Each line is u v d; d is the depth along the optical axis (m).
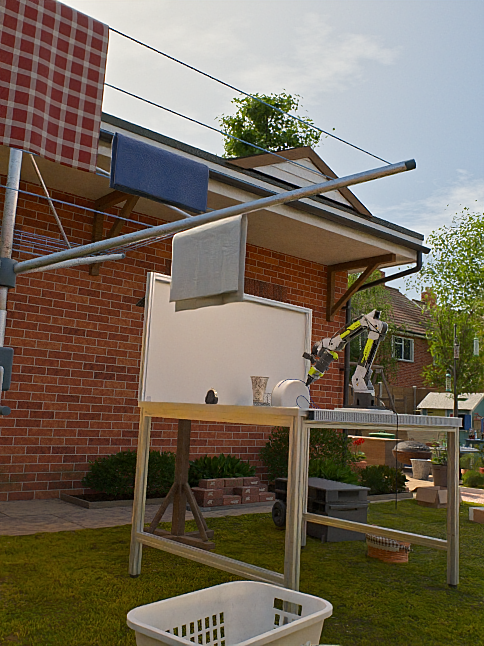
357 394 2.810
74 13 1.270
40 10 1.217
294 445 2.359
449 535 3.156
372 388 2.843
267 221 6.152
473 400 16.764
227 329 3.592
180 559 3.404
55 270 5.472
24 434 5.182
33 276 5.337
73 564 3.180
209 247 2.664
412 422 2.857
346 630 2.425
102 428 5.649
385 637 2.370
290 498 2.342
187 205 1.731
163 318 3.276
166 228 1.999
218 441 6.500
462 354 9.054
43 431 5.290
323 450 6.583
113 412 5.734
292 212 5.952
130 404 5.856
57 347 5.429
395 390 18.865
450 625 2.524
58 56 1.238
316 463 5.872
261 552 3.664
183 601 1.857
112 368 5.762
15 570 3.024
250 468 6.111
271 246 7.074
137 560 3.013
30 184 5.383
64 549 3.503
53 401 5.368
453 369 8.552
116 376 5.782
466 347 9.437
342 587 3.000
